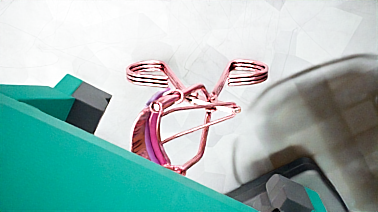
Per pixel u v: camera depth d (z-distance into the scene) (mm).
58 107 114
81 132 85
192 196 83
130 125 258
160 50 241
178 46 241
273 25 237
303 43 241
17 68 244
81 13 234
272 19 236
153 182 81
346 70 247
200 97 192
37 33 237
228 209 85
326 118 257
